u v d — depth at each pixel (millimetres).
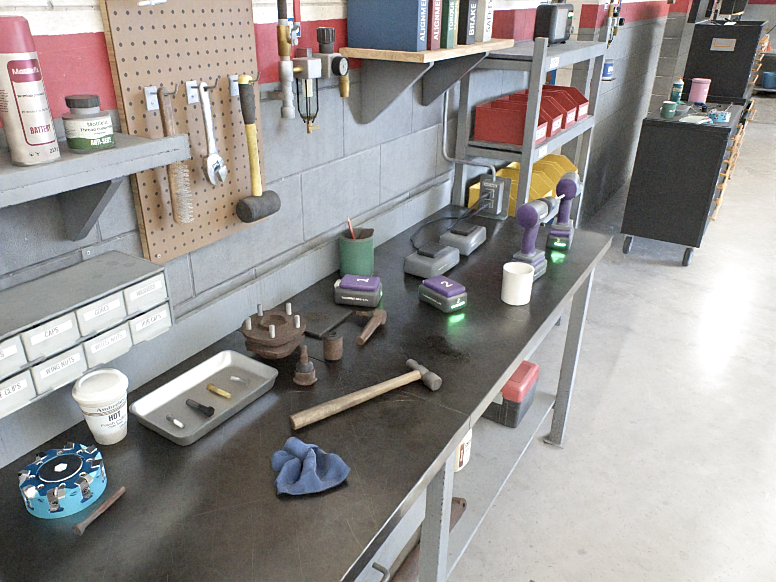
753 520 2166
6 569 895
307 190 1690
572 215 3122
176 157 1027
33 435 1116
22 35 849
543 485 2301
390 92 1738
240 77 1300
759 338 3303
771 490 2297
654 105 7107
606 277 3983
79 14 1039
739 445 2521
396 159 2067
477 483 1998
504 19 2550
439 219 2267
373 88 1762
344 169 1818
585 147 2963
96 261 1147
